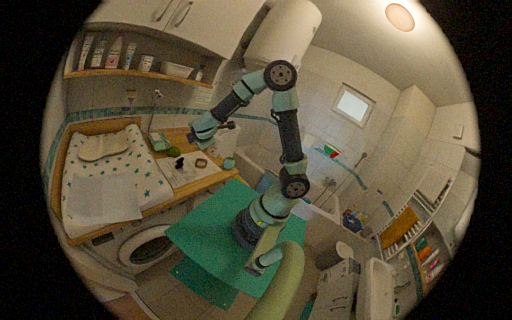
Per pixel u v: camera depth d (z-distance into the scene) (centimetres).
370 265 44.3
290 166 28.9
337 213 137.4
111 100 35.9
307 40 73.0
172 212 53.1
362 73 132.3
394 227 67.9
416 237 33.9
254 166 156.8
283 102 23.7
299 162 28.6
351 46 105.2
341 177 175.9
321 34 117.0
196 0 24.8
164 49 45.2
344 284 55.3
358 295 31.0
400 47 45.7
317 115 179.2
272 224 33.5
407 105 83.5
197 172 59.9
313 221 132.9
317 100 174.7
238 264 30.6
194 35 39.0
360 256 91.6
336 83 155.5
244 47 87.0
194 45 46.4
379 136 138.4
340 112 166.7
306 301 69.2
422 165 70.0
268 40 68.8
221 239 36.3
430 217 31.2
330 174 183.8
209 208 45.2
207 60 71.4
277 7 57.9
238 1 37.2
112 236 20.2
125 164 35.6
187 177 53.8
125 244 27.7
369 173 126.1
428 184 47.3
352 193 142.0
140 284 33.6
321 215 126.3
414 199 65.0
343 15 61.8
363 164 156.5
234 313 48.2
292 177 29.5
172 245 60.4
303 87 180.5
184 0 21.4
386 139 117.8
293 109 24.8
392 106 119.3
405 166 94.2
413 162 86.9
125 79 37.6
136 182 33.2
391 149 103.3
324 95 168.2
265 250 25.7
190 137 34.4
